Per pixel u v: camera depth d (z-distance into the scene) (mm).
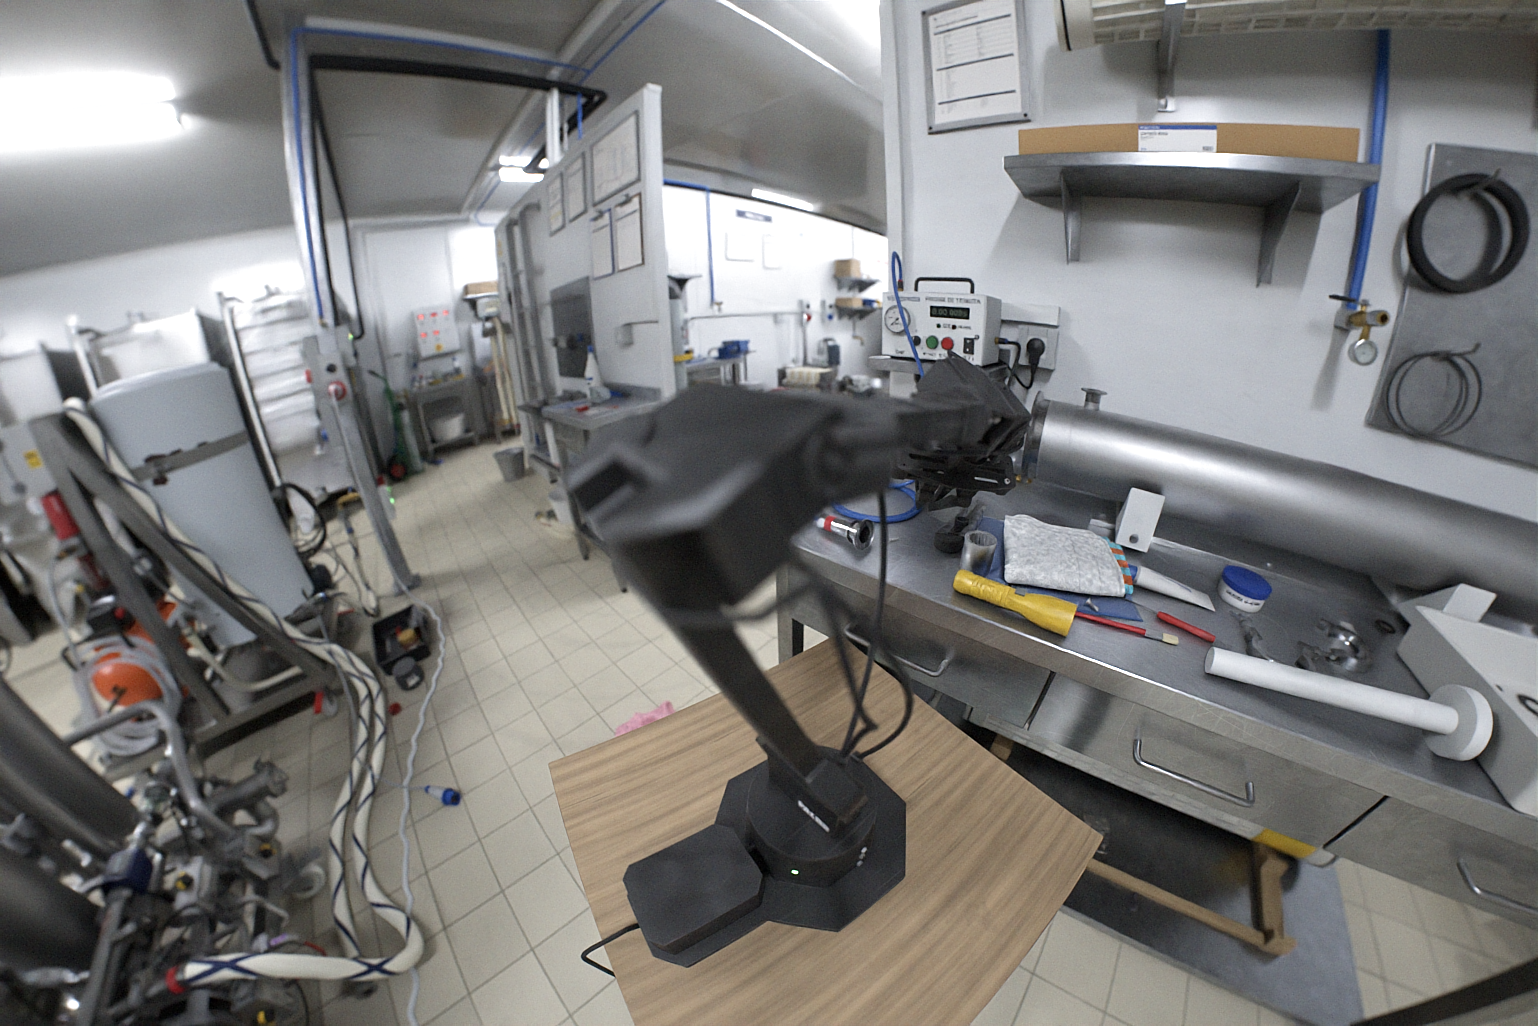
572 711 1313
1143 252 585
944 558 621
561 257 2120
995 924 262
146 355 1336
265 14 656
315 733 1015
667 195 2707
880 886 310
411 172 2570
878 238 4867
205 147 1105
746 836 356
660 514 114
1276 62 290
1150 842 599
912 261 929
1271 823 264
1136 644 404
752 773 440
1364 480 324
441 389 4084
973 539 588
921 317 805
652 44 1745
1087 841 312
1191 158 368
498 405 5123
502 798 971
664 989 231
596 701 1364
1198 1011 358
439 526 2654
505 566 2178
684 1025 206
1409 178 222
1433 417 285
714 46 1836
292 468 2331
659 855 311
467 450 4544
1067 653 419
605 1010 525
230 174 1441
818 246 4082
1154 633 407
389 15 972
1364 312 314
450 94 1732
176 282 1896
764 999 227
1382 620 310
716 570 135
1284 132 274
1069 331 745
